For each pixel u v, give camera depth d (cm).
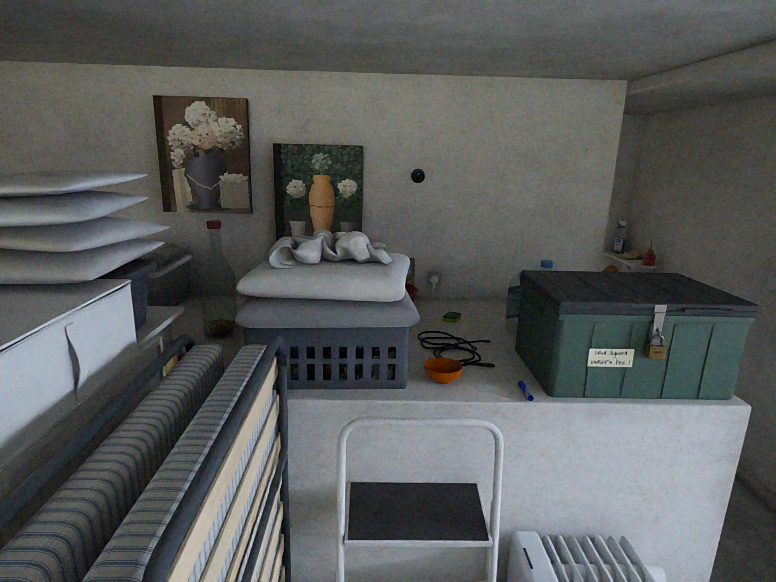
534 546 144.9
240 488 94.0
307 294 139.3
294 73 216.7
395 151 226.3
